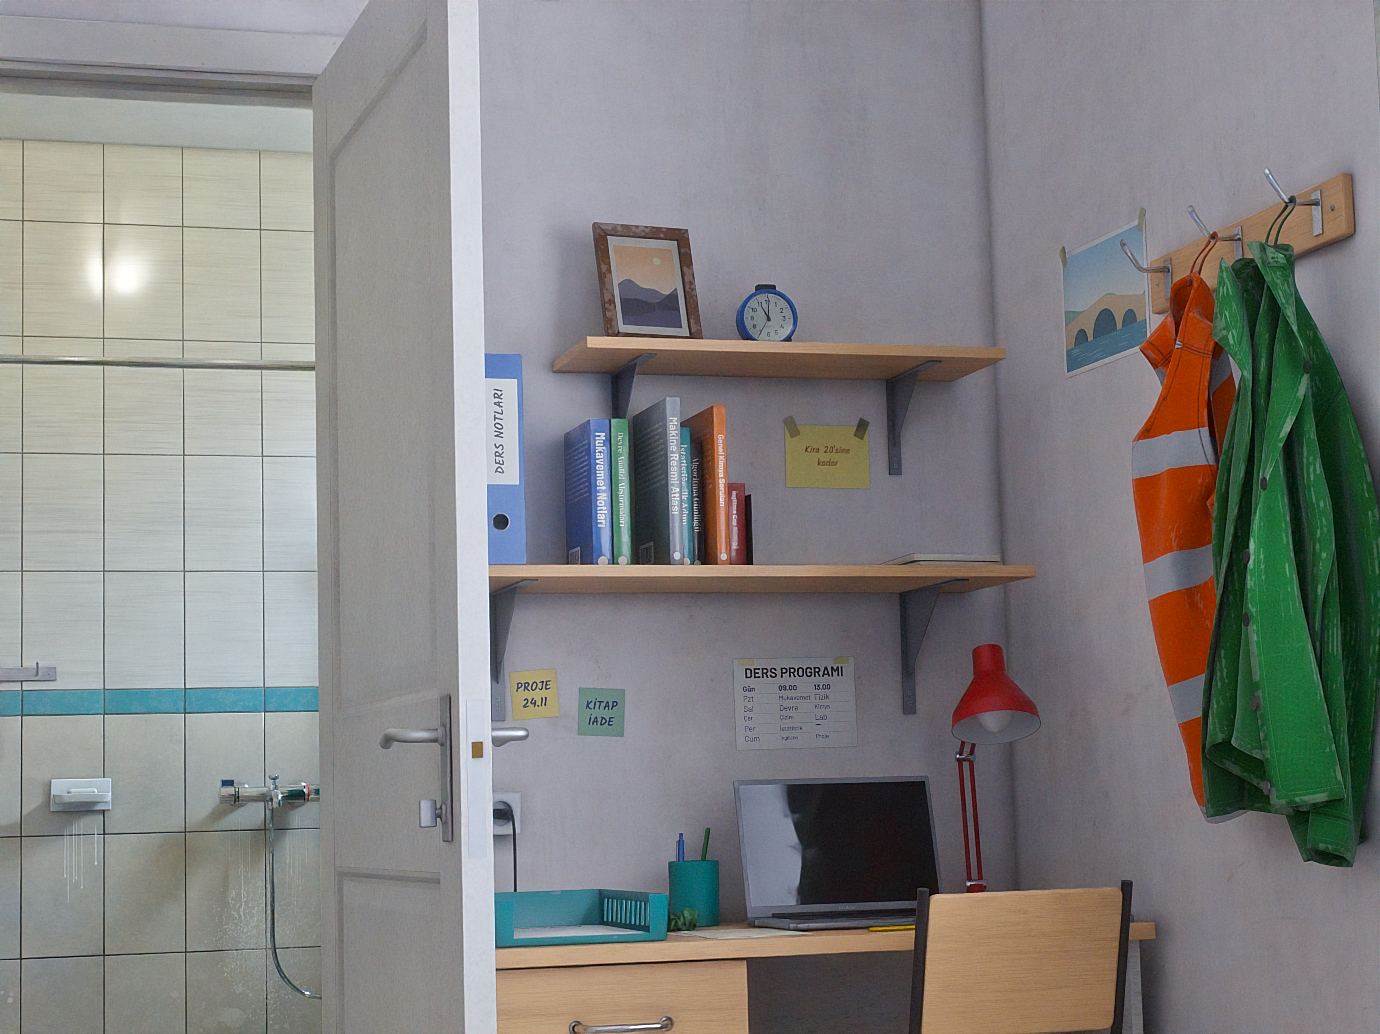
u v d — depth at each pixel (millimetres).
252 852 6589
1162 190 3800
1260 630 3186
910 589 4228
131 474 6615
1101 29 4001
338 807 3825
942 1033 3365
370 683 3640
